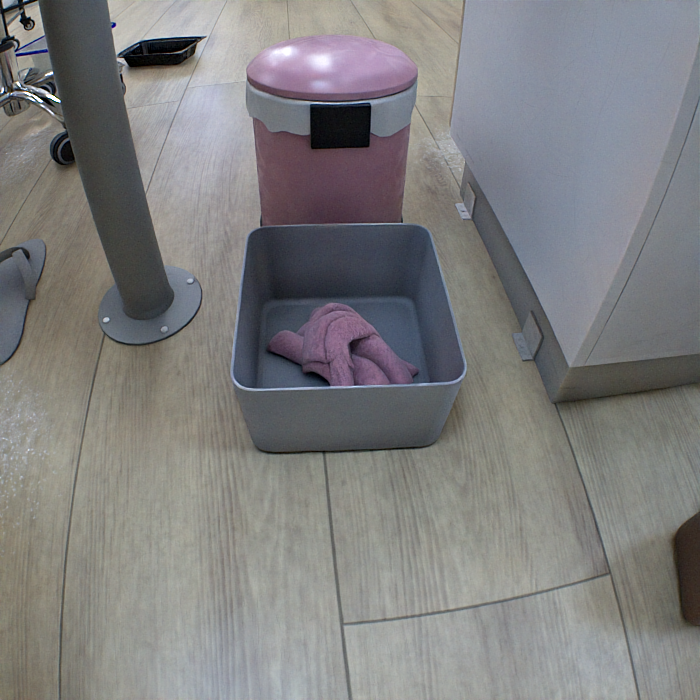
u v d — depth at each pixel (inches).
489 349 22.67
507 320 23.83
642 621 14.45
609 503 17.69
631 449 19.20
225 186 30.95
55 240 27.88
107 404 20.50
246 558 16.58
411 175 31.90
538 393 21.12
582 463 18.89
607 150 13.39
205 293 24.76
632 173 12.36
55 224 28.97
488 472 18.78
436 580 16.12
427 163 33.00
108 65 14.78
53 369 21.62
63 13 12.38
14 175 33.76
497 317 23.94
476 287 25.23
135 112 39.56
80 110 15.26
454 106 26.97
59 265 26.35
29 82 34.53
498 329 23.45
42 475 18.15
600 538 16.78
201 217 28.83
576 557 16.37
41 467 18.38
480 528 17.32
